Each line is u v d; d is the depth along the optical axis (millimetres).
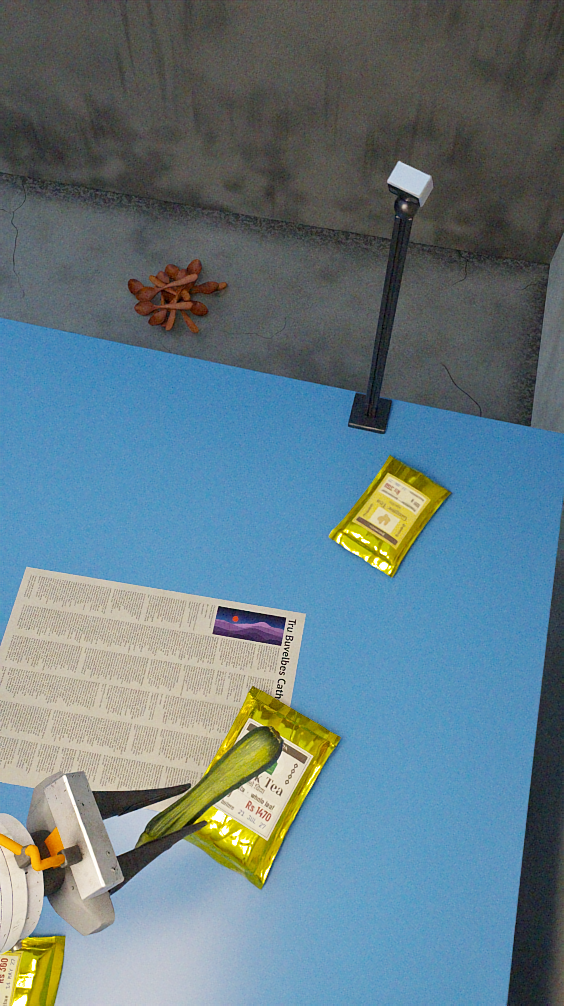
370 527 1248
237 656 1197
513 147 2228
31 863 629
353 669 1188
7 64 2355
